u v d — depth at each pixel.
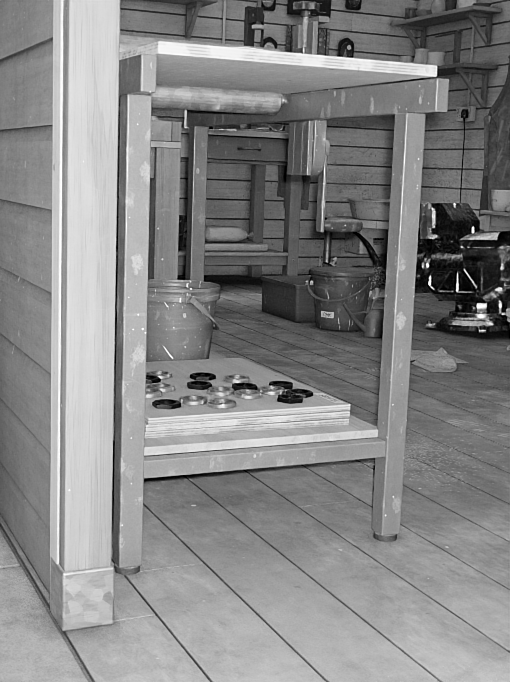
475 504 2.180
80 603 1.518
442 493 2.248
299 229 6.124
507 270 4.366
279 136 5.944
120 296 1.674
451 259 4.635
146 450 1.753
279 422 1.908
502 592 1.721
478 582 1.760
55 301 1.490
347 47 6.688
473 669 1.448
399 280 1.859
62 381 1.480
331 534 1.967
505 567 1.833
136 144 1.625
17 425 1.790
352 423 1.973
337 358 3.836
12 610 1.584
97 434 1.491
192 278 2.803
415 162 1.833
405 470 2.412
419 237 4.816
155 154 3.059
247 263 6.040
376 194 6.968
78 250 1.437
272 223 6.695
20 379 1.746
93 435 1.489
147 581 1.712
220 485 2.245
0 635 1.499
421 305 5.503
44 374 1.598
